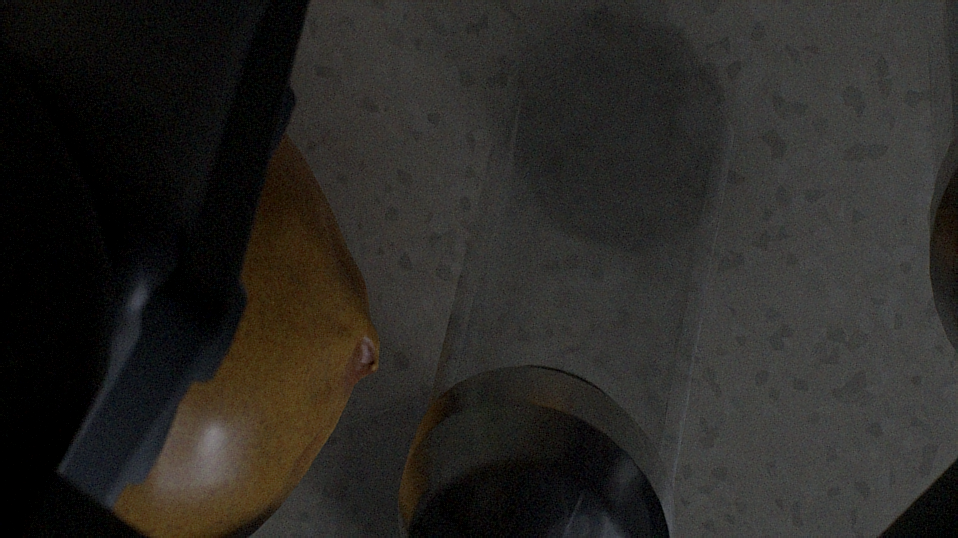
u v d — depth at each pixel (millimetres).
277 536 366
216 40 51
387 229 320
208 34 51
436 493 228
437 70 301
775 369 317
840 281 304
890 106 286
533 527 223
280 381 273
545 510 223
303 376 277
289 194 279
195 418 266
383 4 297
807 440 323
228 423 269
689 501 336
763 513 334
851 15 279
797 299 308
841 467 324
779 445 325
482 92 302
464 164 310
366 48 302
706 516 337
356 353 290
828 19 280
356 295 288
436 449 230
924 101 284
